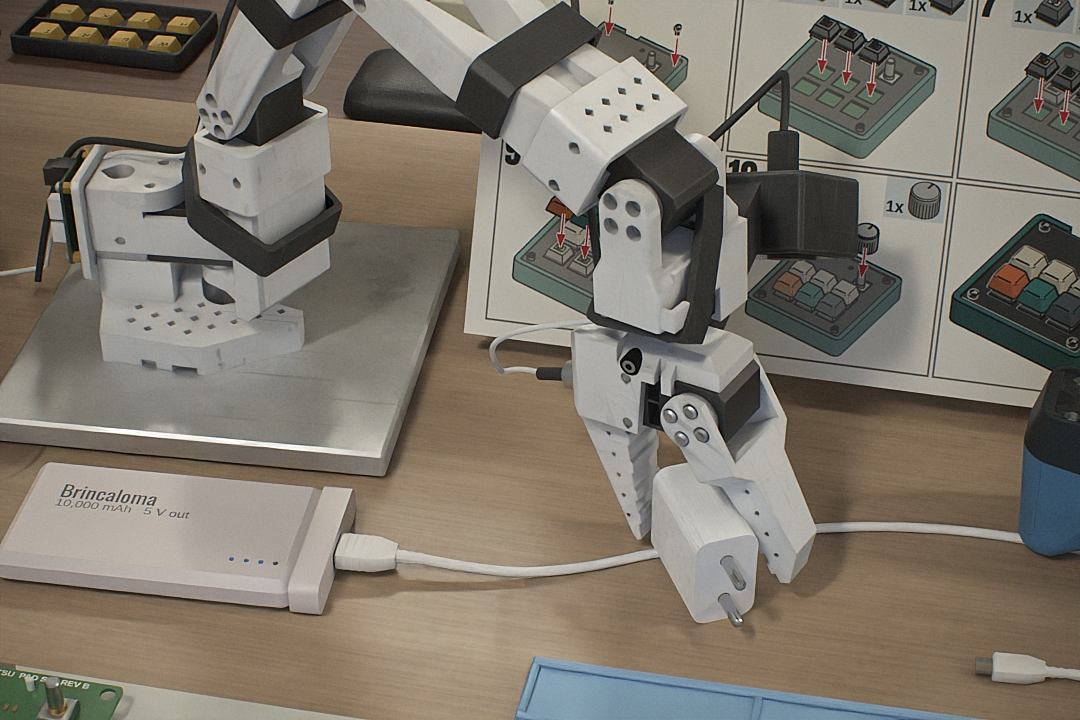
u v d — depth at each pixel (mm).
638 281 763
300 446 897
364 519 878
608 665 806
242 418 913
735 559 810
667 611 830
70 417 914
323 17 833
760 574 848
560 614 830
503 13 796
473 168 1114
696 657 809
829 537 866
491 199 953
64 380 937
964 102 902
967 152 904
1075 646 810
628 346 801
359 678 801
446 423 932
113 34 1282
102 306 958
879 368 926
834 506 882
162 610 833
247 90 851
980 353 915
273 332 943
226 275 946
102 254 952
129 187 929
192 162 916
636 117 762
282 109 886
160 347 936
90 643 817
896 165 912
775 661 806
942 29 899
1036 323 908
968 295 913
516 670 804
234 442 901
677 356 791
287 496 867
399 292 993
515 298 957
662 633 820
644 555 853
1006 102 898
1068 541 840
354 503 877
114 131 1151
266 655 811
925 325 919
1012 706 784
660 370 797
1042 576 844
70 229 945
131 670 804
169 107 1173
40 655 811
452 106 1181
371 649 814
